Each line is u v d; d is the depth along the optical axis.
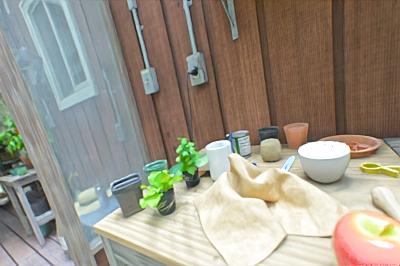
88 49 1.267
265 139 0.650
